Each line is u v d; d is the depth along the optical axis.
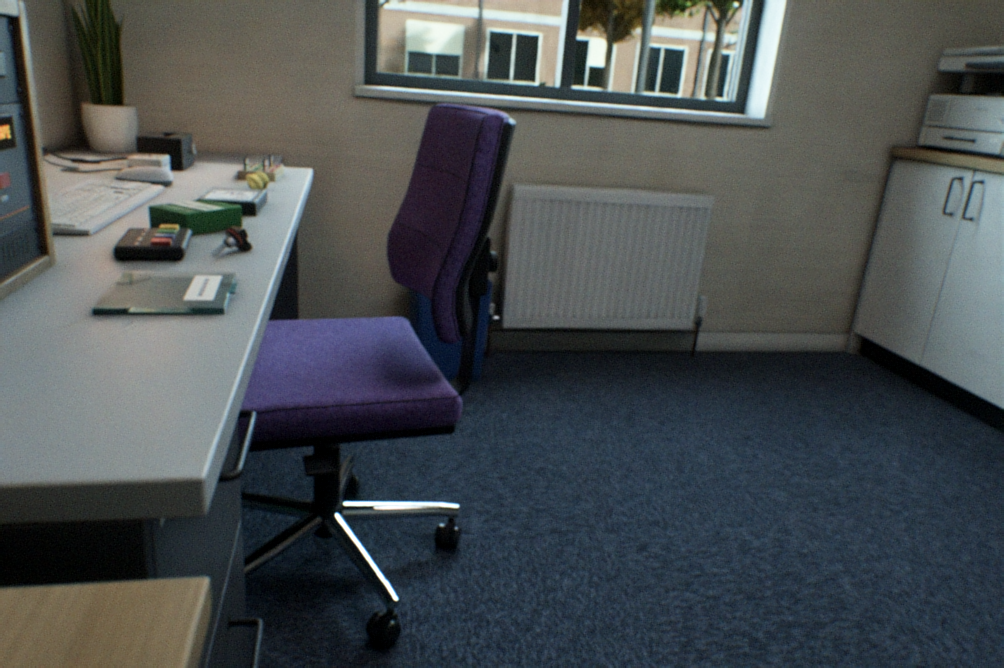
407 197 1.555
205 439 0.525
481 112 1.366
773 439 2.307
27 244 0.852
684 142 2.754
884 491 2.045
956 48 2.724
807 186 2.914
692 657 1.380
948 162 2.638
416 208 1.527
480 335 2.496
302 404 1.207
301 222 2.578
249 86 2.400
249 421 0.738
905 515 1.931
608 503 1.873
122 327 0.725
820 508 1.931
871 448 2.301
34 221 0.871
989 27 2.839
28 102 0.838
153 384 0.605
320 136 2.495
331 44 2.406
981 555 1.781
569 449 2.137
